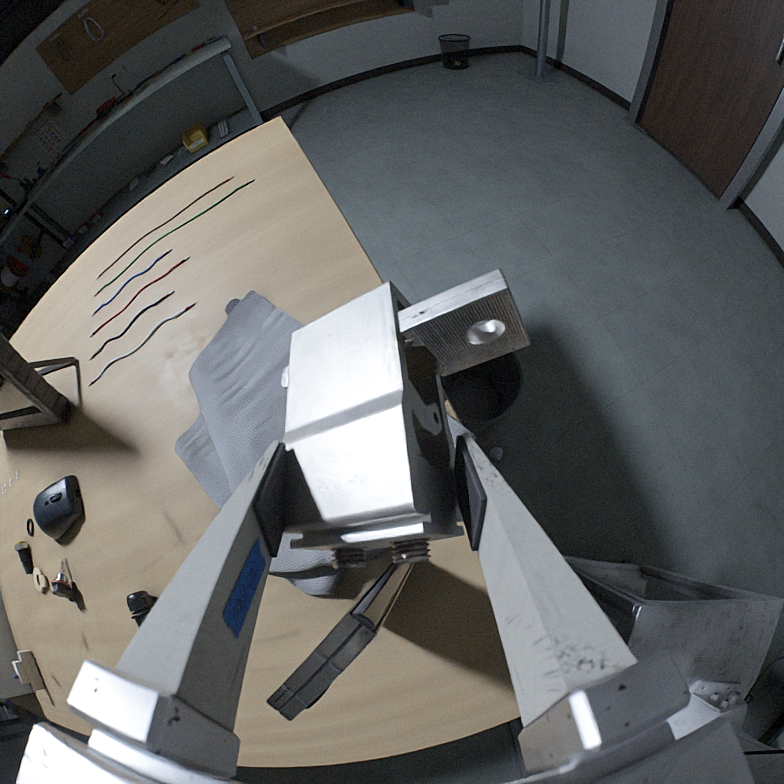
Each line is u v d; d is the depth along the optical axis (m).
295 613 0.245
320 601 0.246
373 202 1.485
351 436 0.100
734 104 0.687
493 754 0.743
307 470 0.104
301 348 0.132
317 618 0.242
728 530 0.828
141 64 1.083
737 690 0.210
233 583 0.063
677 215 1.238
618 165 1.380
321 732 0.205
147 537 0.283
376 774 0.766
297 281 0.338
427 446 0.124
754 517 0.805
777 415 0.883
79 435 0.339
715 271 1.121
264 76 1.664
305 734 0.206
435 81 1.849
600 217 1.288
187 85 1.435
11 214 1.087
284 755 0.198
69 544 0.297
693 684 0.255
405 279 1.324
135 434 0.320
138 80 1.179
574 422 1.068
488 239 1.326
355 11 1.374
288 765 0.193
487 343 0.118
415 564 0.245
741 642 0.251
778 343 0.959
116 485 0.307
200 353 0.321
